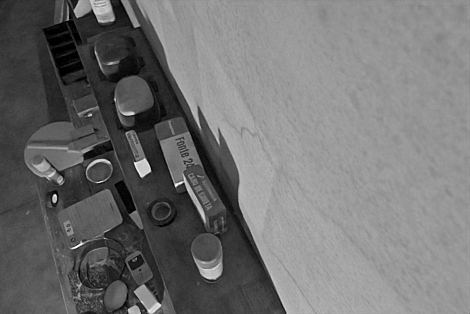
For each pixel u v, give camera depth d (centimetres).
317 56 23.7
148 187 83.9
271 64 31.0
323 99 25.1
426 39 15.2
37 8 316.9
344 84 22.1
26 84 276.4
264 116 37.9
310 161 31.4
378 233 25.3
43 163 134.5
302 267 47.2
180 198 82.6
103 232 138.2
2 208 228.7
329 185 29.7
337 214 30.5
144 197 82.7
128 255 135.8
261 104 37.3
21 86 275.4
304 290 51.0
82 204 143.5
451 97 15.2
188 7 49.1
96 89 97.5
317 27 22.3
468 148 15.4
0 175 239.7
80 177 151.1
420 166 18.6
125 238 138.9
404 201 21.1
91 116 163.5
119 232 140.0
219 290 73.1
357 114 22.0
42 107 266.2
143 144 89.4
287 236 48.1
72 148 202.9
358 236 28.4
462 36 13.6
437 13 14.2
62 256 135.5
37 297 203.6
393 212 22.6
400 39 16.5
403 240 22.8
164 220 78.1
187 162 80.9
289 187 39.4
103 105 95.0
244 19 32.6
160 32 79.6
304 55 25.2
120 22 132.6
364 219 26.4
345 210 28.8
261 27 29.9
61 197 146.8
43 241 218.8
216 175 85.5
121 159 87.3
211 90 55.8
